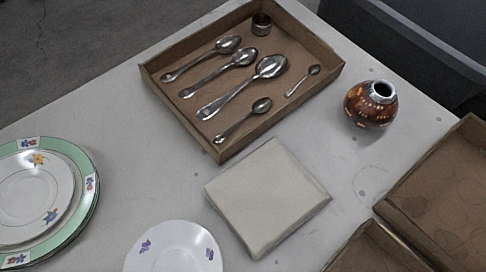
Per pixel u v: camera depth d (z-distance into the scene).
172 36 0.740
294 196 0.557
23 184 0.539
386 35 0.843
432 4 0.964
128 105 0.651
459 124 0.611
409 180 0.606
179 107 0.651
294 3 0.811
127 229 0.543
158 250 0.523
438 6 0.957
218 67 0.703
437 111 0.685
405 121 0.669
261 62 0.700
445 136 0.597
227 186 0.558
